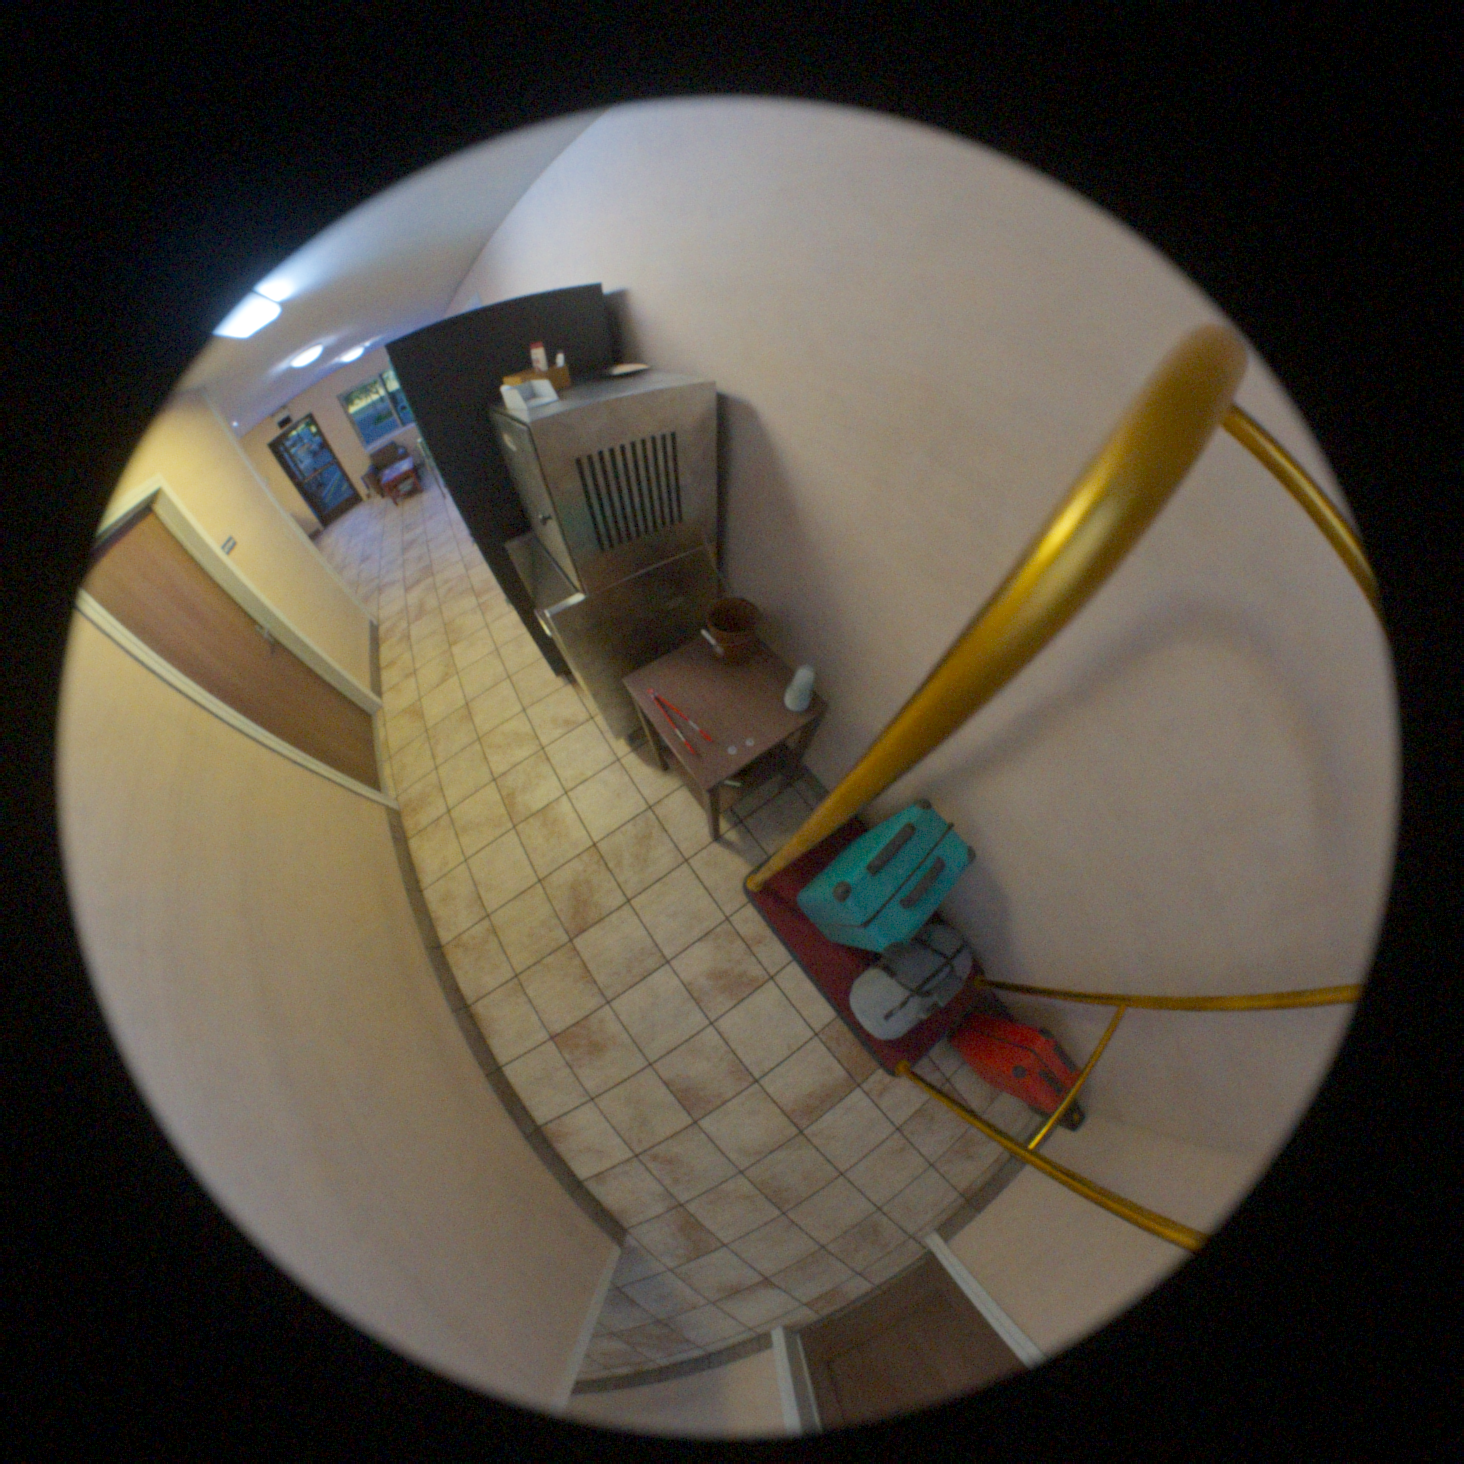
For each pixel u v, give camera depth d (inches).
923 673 32.71
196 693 19.27
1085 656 18.30
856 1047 50.50
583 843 64.67
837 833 56.79
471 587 97.57
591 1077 47.27
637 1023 51.85
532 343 25.29
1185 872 15.75
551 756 72.13
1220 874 12.72
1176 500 8.05
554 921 58.36
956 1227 29.74
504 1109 39.75
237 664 30.87
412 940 48.45
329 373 68.06
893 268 9.69
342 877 40.06
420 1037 36.26
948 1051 49.21
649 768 71.55
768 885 53.13
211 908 15.16
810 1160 41.58
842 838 56.45
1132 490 2.53
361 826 50.73
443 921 56.56
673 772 71.32
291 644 47.26
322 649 56.73
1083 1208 17.04
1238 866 11.17
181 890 11.86
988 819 34.82
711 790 39.28
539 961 55.26
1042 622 4.46
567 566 37.24
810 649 46.20
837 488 27.57
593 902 60.18
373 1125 19.28
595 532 32.92
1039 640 4.72
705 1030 51.81
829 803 14.36
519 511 44.53
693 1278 28.94
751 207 9.30
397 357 16.74
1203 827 13.71
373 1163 15.37
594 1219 32.20
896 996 38.43
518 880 61.06
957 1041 46.52
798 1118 45.25
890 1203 36.24
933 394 15.60
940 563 24.41
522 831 65.09
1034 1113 40.44
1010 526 17.98
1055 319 6.41
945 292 9.27
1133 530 2.85
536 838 64.65
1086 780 22.38
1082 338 6.20
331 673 59.79
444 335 18.12
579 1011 52.07
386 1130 20.25
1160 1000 16.91
